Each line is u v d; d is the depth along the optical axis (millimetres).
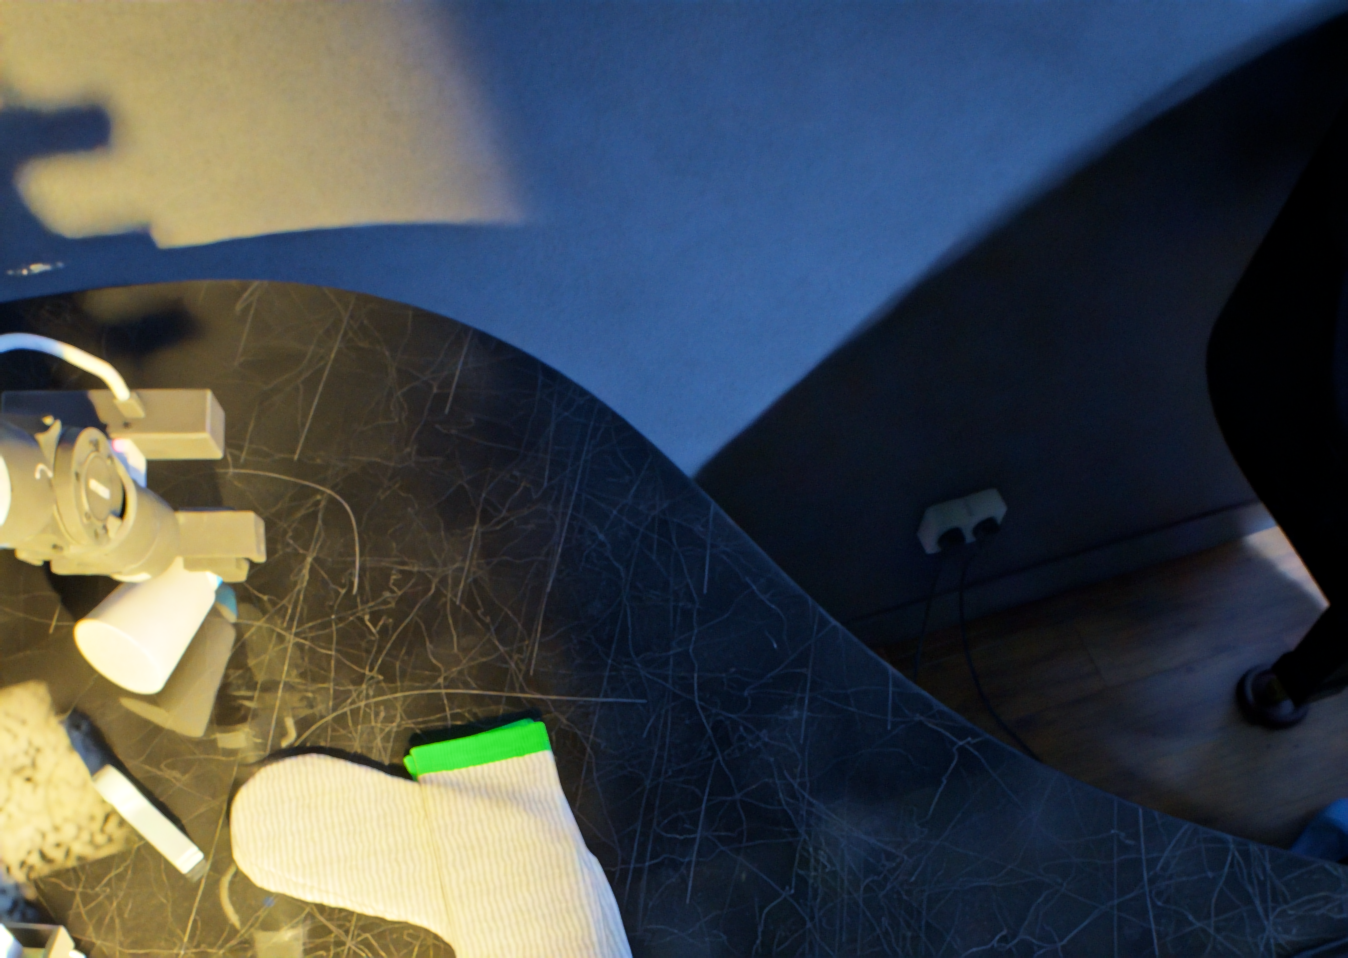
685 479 880
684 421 1368
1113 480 1801
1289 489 1236
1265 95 1217
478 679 821
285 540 858
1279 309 1190
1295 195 1179
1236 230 1387
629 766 799
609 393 1288
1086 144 1197
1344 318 1107
